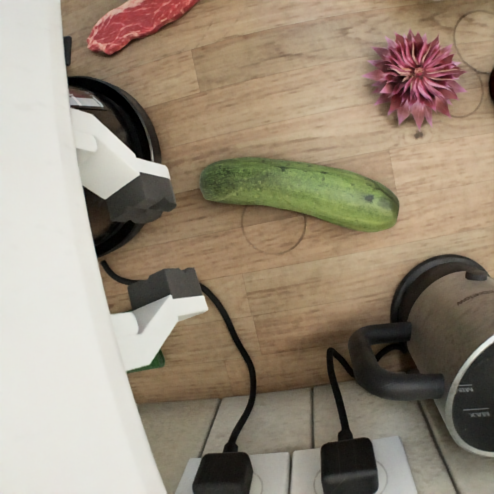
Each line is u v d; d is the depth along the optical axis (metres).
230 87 0.339
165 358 0.401
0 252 0.063
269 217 0.358
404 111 0.311
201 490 0.227
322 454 0.238
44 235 0.073
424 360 0.256
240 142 0.348
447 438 0.255
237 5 0.323
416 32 0.307
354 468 0.215
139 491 0.067
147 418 0.381
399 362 0.368
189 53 0.338
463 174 0.326
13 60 0.079
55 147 0.083
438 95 0.292
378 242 0.349
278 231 0.359
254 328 0.381
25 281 0.066
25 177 0.073
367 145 0.334
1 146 0.070
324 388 0.374
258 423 0.340
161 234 0.375
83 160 0.107
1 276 0.062
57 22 0.097
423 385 0.214
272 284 0.370
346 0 0.309
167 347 0.398
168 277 0.114
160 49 0.340
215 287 0.378
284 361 0.383
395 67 0.292
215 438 0.329
